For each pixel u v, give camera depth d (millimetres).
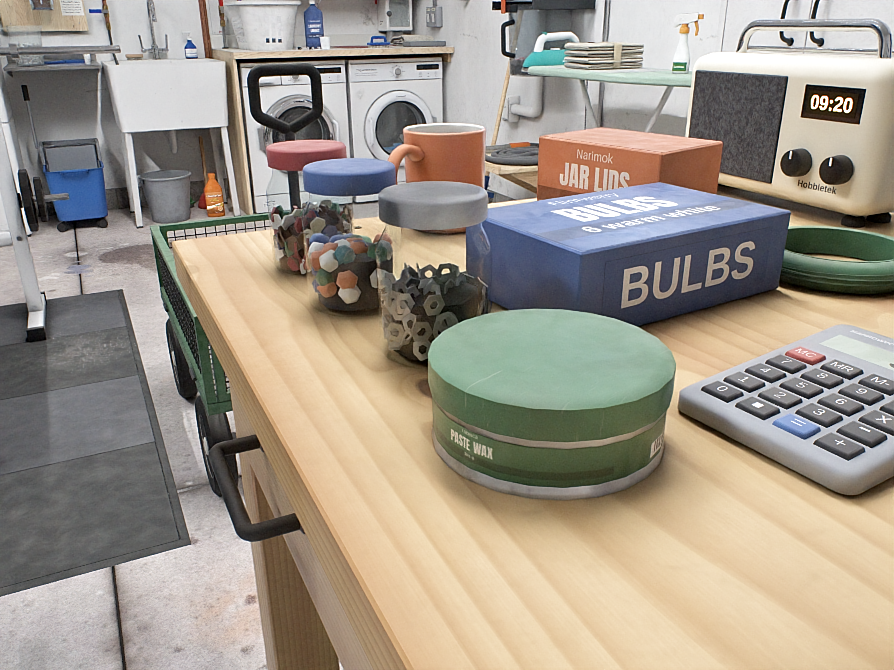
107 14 4244
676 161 689
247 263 652
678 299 518
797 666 242
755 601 269
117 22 4332
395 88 4574
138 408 2234
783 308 540
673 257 501
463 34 4445
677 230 502
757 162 816
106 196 4626
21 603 1493
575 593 273
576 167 749
